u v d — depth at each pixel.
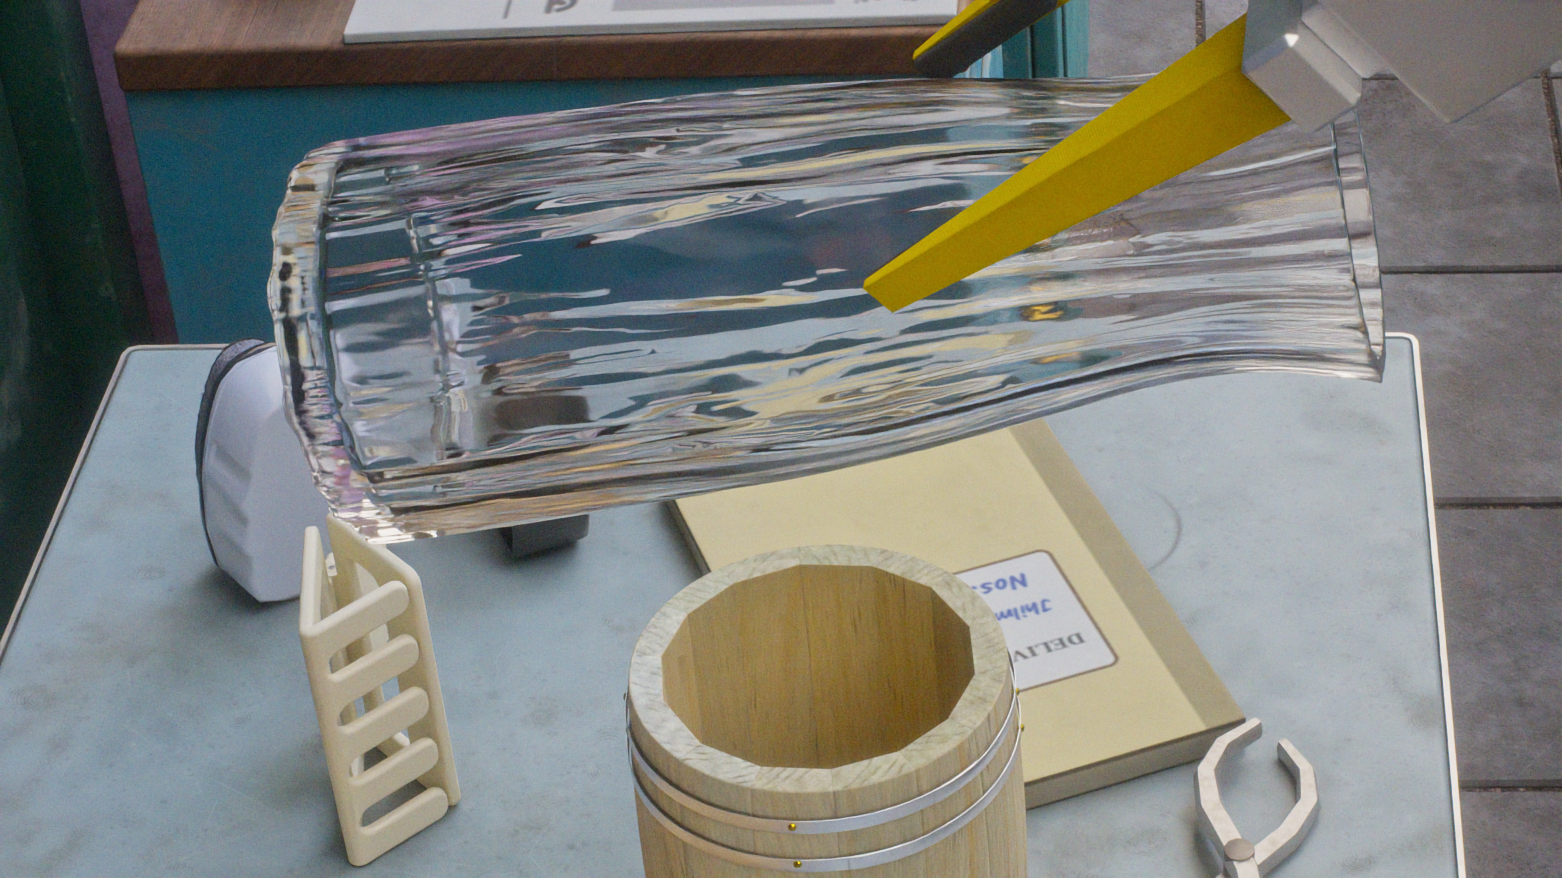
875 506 1.207
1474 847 2.140
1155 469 1.234
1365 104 2.864
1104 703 1.113
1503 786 2.187
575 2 1.534
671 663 0.969
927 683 1.001
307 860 1.101
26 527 2.013
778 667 1.009
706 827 0.930
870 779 0.913
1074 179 0.570
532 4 1.535
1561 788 2.183
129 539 1.247
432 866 1.095
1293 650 1.147
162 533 1.248
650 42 1.517
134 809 1.127
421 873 1.092
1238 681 1.137
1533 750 2.208
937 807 0.926
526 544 1.202
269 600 1.201
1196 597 1.174
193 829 1.117
